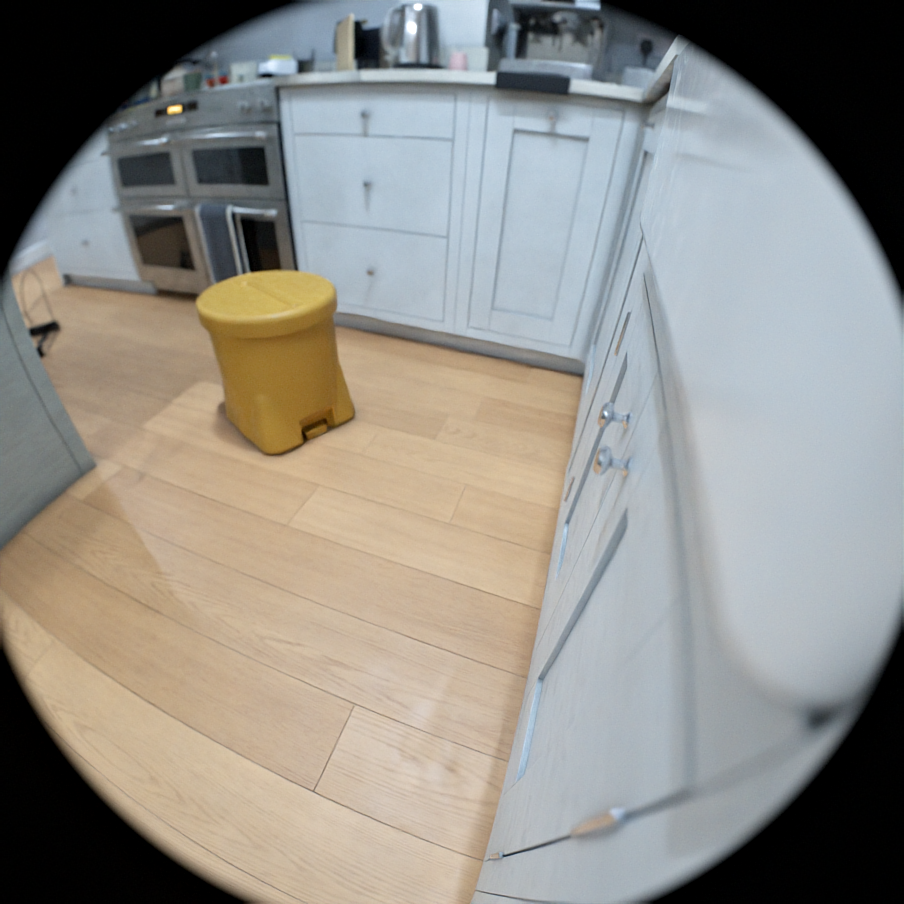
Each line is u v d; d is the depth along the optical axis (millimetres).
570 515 751
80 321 1805
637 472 318
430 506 1052
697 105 231
